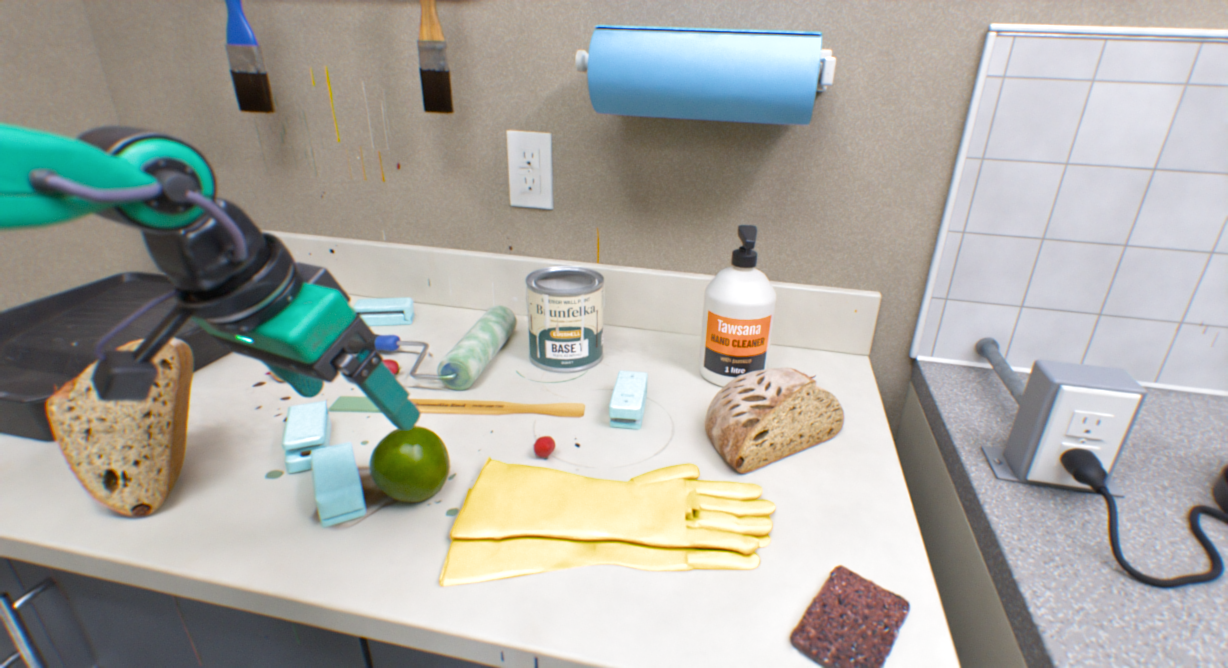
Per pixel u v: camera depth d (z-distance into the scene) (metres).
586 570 0.518
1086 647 0.467
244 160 1.023
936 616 0.488
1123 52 0.714
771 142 0.842
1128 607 0.503
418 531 0.553
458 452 0.663
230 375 0.797
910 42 0.761
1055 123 0.757
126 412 0.536
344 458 0.592
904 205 0.840
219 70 0.967
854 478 0.646
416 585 0.498
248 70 0.881
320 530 0.550
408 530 0.554
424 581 0.502
